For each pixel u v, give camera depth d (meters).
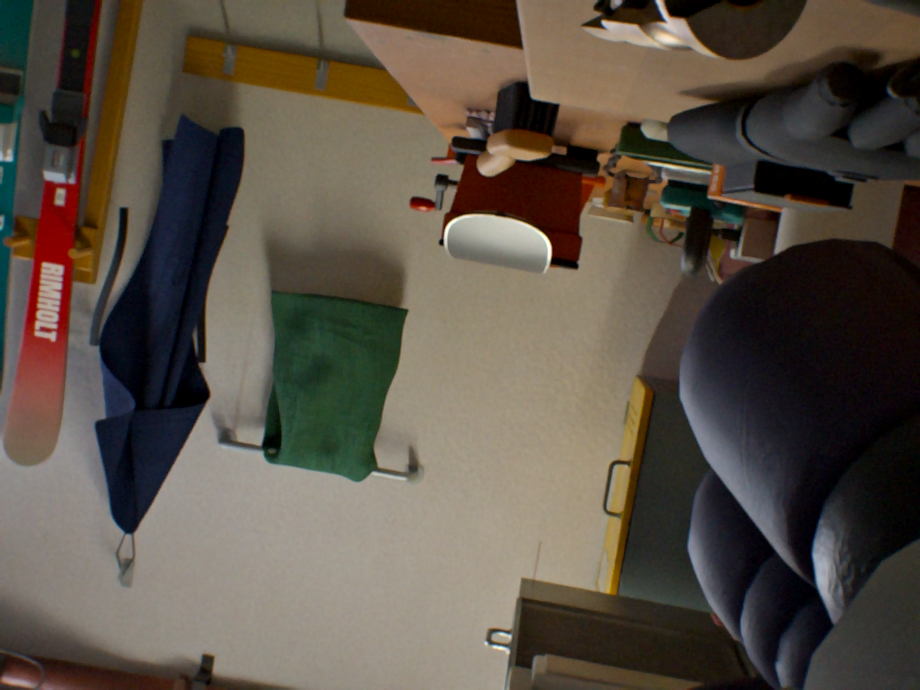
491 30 1.267
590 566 3.705
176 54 3.708
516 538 3.711
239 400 3.730
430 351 3.705
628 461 3.259
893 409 0.079
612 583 3.229
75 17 3.523
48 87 3.725
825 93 0.749
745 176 0.971
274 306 3.612
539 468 3.703
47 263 3.657
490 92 1.637
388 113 3.690
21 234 3.637
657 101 1.074
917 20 0.638
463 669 3.728
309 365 3.595
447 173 3.689
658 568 3.222
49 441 3.715
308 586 3.738
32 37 3.572
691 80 0.938
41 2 3.718
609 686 2.339
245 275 3.719
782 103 0.821
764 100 0.856
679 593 3.222
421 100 1.865
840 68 0.746
